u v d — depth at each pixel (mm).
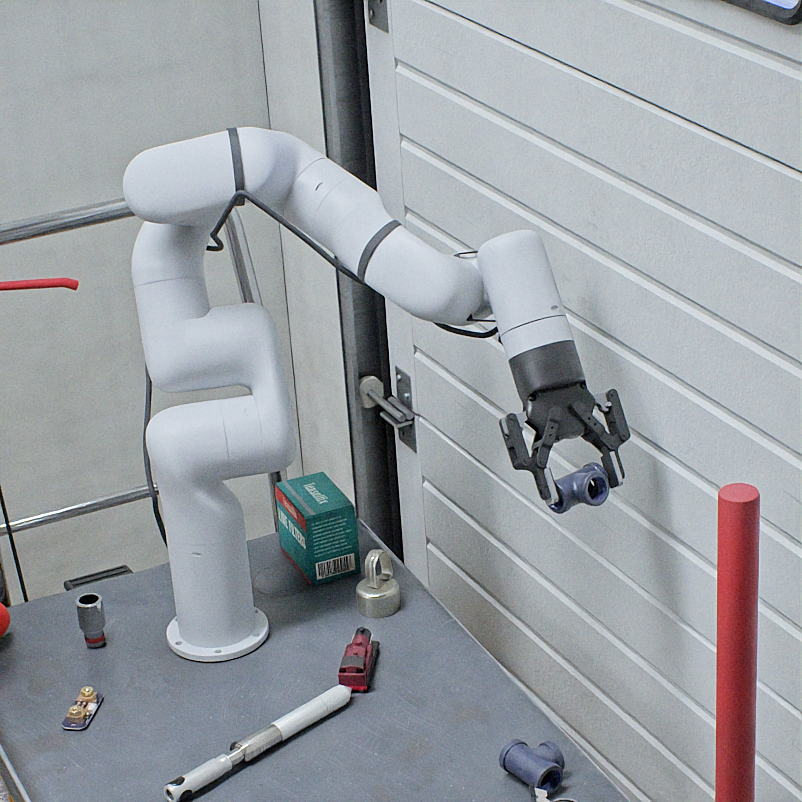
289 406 2557
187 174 2426
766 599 2305
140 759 2474
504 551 2863
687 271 2266
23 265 3226
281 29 3183
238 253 2838
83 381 3351
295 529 2783
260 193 2408
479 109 2587
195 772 2404
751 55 2063
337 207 2422
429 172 2748
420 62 2686
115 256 3290
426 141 2732
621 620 2617
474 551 2947
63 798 2419
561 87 2394
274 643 2671
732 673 1667
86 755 2488
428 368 2916
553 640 2802
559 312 2353
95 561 3493
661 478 2435
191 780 2396
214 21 3210
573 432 2353
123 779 2442
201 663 2643
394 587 2707
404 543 3158
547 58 2412
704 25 2118
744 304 2187
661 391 2382
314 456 3545
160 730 2523
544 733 2466
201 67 3230
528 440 2707
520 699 2531
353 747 2466
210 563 2592
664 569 2486
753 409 2226
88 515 3452
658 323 2348
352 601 2745
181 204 2438
